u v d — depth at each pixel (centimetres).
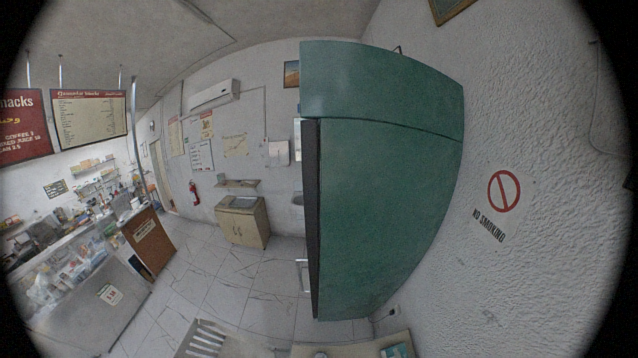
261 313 99.5
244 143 174.4
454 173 31.9
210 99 129.0
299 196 185.2
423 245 44.7
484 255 14.9
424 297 38.5
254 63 130.2
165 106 140.8
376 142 31.2
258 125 165.3
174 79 104.8
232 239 187.9
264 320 91.3
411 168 32.9
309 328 87.1
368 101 27.7
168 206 257.6
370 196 36.5
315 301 65.4
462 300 15.6
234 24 59.4
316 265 48.7
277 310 106.9
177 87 129.1
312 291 58.8
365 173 34.3
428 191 35.1
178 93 134.8
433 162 31.5
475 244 20.6
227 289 119.6
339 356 29.0
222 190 203.8
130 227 59.1
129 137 157.2
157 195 224.6
